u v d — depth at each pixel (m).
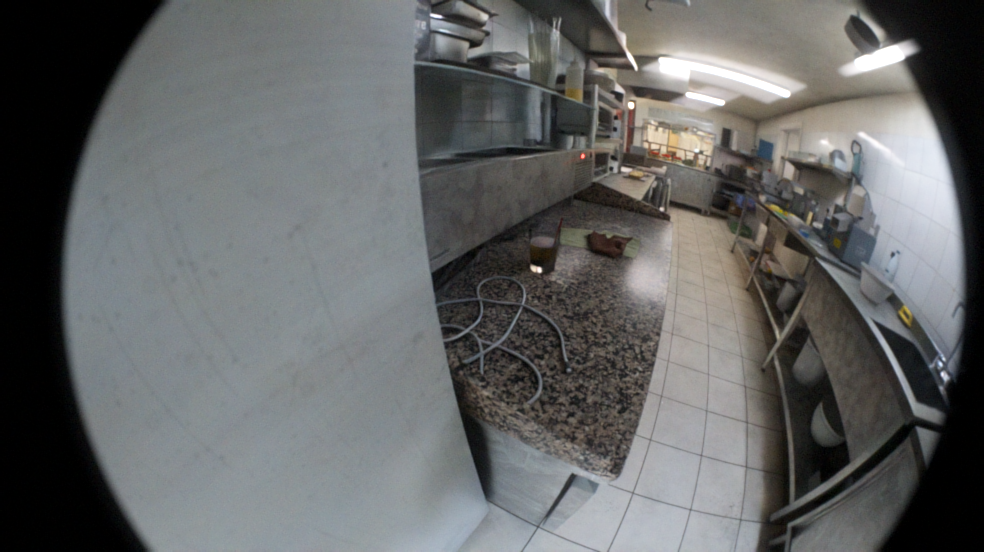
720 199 4.686
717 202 4.757
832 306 0.720
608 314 0.625
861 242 0.702
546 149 1.009
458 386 0.400
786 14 0.401
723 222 4.357
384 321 0.222
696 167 4.656
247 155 0.089
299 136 0.113
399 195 0.198
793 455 0.643
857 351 0.464
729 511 0.673
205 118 0.057
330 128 0.128
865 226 0.657
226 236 0.092
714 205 4.692
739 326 1.765
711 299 2.101
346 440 0.204
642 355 0.509
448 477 0.418
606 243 0.942
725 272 2.556
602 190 1.405
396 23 0.124
